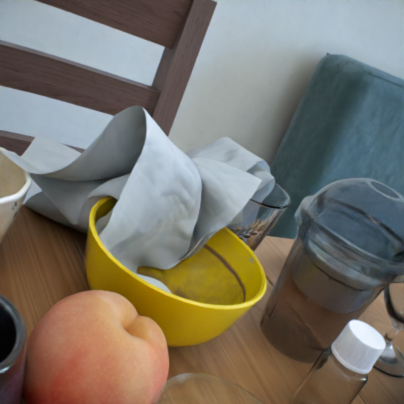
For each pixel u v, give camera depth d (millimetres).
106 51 1164
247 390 409
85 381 273
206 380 400
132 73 1216
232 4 1224
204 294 450
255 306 515
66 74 707
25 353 265
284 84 1407
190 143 1387
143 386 286
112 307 298
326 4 1327
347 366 376
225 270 449
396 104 1302
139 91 752
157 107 767
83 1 681
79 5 682
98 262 361
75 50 1135
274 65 1362
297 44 1356
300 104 1371
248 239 493
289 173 1365
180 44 740
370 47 1458
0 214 368
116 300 309
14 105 1145
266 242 647
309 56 1391
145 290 342
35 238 463
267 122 1453
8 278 406
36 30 1081
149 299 345
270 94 1406
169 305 344
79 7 683
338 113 1267
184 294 454
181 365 402
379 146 1348
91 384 274
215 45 1263
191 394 381
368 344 369
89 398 274
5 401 253
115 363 278
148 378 288
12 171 417
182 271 463
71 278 436
